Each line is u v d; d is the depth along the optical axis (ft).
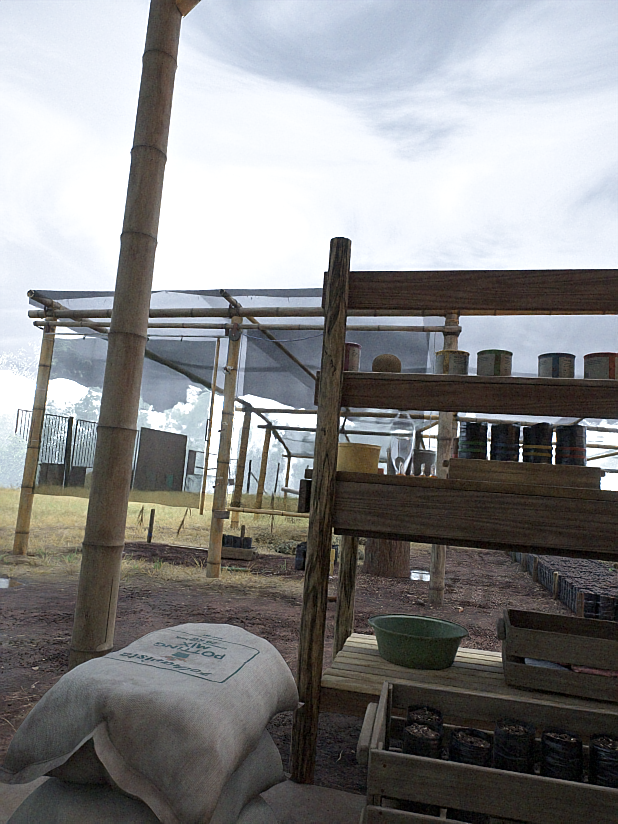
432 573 13.275
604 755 3.187
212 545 14.505
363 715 4.851
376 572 17.076
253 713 3.142
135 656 3.257
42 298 16.214
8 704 5.874
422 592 14.715
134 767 2.657
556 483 5.532
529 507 4.832
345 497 5.180
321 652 4.962
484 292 5.234
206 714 2.785
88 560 4.995
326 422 5.159
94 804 2.675
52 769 2.774
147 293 5.395
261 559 18.634
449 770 2.643
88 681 2.868
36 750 2.794
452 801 2.623
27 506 15.877
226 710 2.897
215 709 2.846
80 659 4.887
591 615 12.606
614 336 15.573
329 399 5.185
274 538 23.983
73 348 16.081
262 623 10.128
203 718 2.763
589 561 20.366
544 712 3.540
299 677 4.924
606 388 4.894
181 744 2.664
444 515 4.972
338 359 5.252
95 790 2.772
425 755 3.132
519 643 5.126
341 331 5.292
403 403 5.253
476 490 5.024
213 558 14.456
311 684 4.887
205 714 2.783
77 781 2.760
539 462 5.651
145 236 5.379
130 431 5.202
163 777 2.611
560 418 28.385
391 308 5.423
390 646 5.577
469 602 13.758
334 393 5.204
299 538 24.976
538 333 15.855
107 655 3.264
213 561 14.442
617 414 4.847
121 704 2.710
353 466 6.137
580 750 3.240
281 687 3.715
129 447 5.206
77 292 15.587
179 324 15.376
